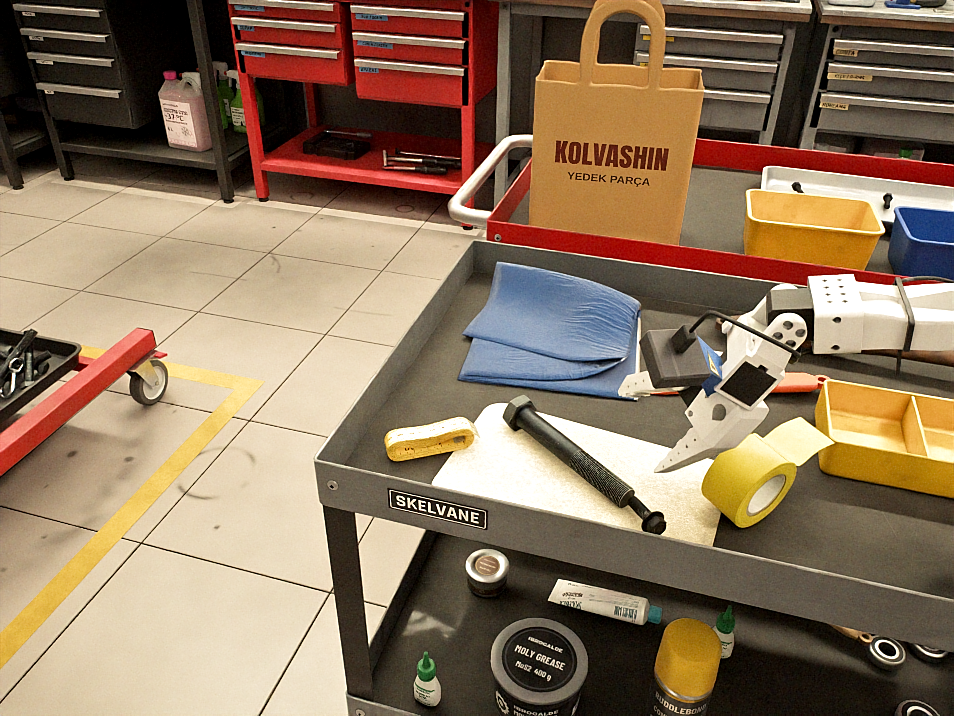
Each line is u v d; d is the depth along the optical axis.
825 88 2.454
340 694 1.413
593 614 0.971
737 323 0.470
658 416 0.776
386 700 0.871
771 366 0.516
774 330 0.509
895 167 1.289
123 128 3.546
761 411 0.551
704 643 0.715
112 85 3.134
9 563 1.655
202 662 1.464
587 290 0.906
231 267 2.795
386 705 0.866
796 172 1.294
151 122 3.624
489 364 0.839
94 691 1.412
